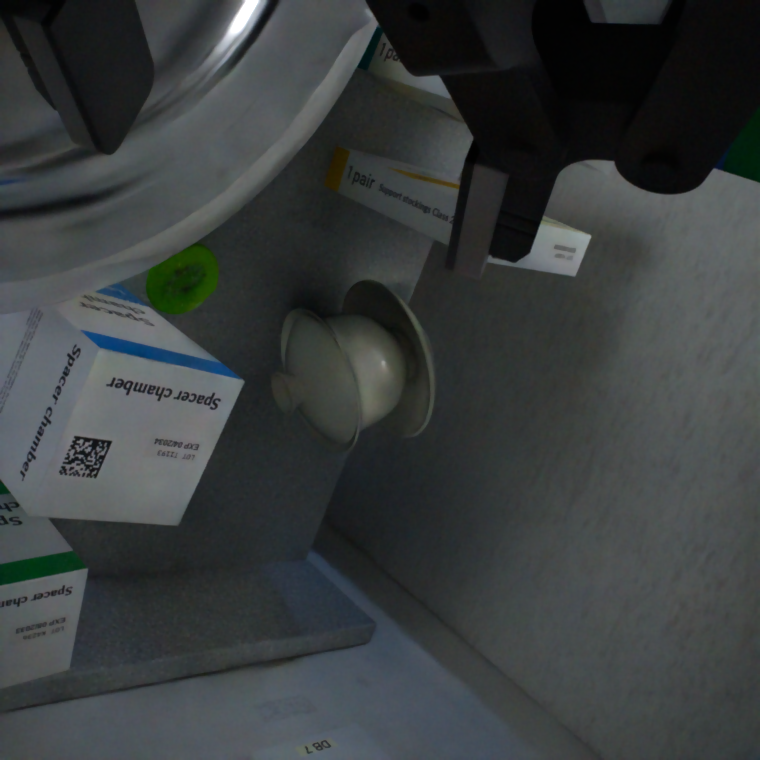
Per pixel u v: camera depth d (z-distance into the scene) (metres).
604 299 0.713
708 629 0.637
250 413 0.653
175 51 0.243
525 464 0.749
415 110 0.632
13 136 0.226
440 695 0.683
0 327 0.392
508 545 0.753
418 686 0.683
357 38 0.254
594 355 0.715
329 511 0.894
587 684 0.695
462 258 0.164
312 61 0.249
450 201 0.532
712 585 0.638
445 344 0.815
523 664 0.734
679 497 0.659
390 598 0.797
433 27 0.107
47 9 0.146
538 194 0.146
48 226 0.222
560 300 0.739
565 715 0.705
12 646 0.411
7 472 0.368
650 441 0.678
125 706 0.546
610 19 2.155
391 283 0.690
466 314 0.802
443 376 0.813
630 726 0.669
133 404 0.363
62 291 0.229
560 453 0.728
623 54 0.125
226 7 0.243
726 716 0.624
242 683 0.608
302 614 0.678
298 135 0.255
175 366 0.369
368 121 0.610
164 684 0.578
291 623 0.661
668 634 0.656
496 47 0.109
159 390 0.368
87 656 0.543
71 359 0.353
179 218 0.242
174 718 0.552
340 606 0.710
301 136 0.256
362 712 0.627
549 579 0.725
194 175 0.241
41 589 0.408
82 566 0.421
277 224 0.597
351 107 0.596
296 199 0.598
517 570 0.745
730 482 0.636
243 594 0.673
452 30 0.106
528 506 0.743
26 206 0.219
